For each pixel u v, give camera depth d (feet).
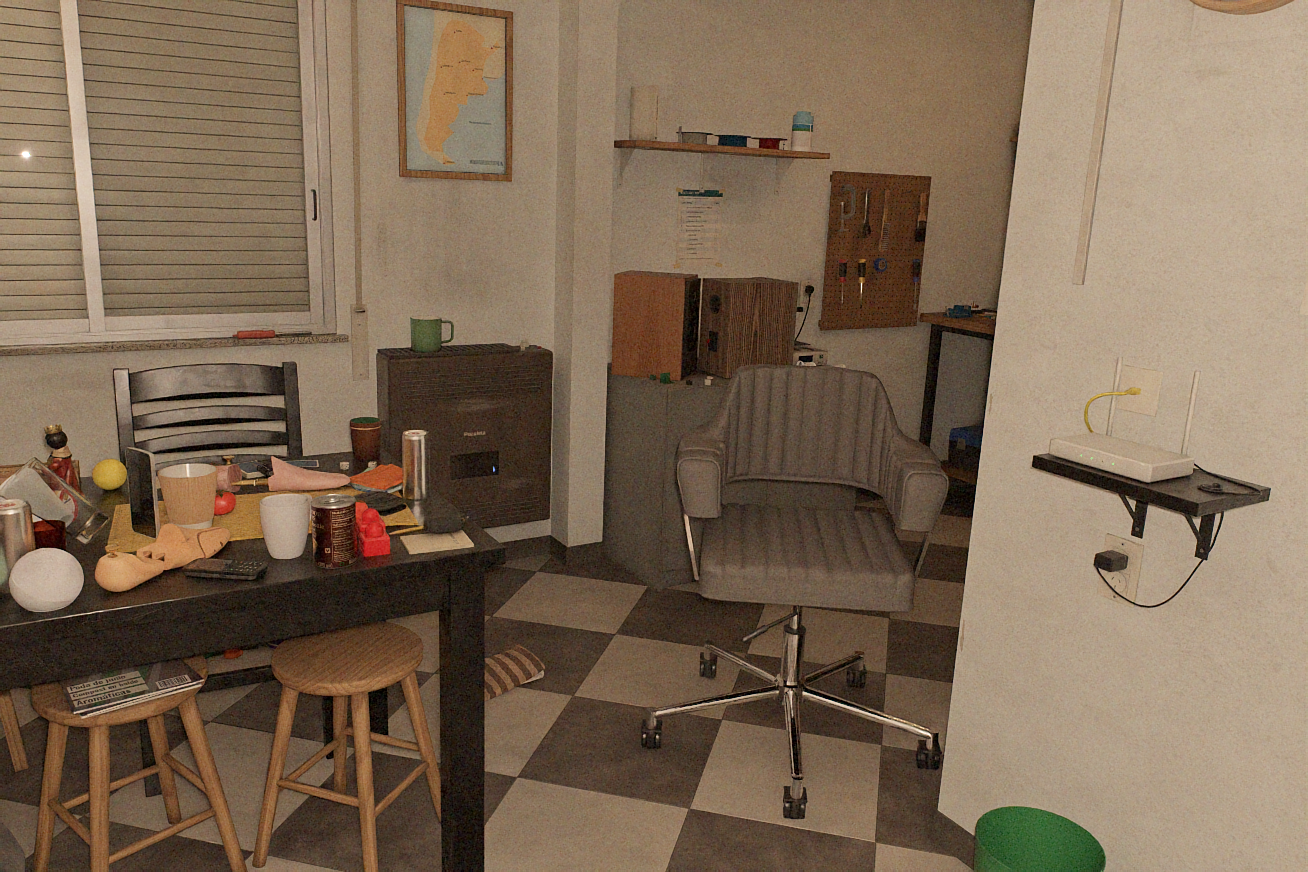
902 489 7.892
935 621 11.549
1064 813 6.587
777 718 9.275
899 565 7.800
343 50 10.522
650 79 12.410
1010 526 6.755
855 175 14.315
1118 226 5.892
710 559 7.785
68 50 9.343
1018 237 6.495
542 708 9.274
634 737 8.852
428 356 11.177
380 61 10.735
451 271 11.650
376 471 7.642
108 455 10.228
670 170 12.837
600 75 11.533
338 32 10.458
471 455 11.682
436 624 10.925
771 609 11.690
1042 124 6.268
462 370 11.398
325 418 11.278
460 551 6.190
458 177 11.389
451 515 6.844
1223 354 5.434
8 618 5.028
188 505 6.188
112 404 10.144
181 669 6.468
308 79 10.548
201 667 6.608
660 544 11.910
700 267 13.396
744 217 13.581
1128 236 5.844
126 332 10.137
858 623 11.408
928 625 11.434
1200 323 5.526
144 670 6.435
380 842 7.316
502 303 12.062
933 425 16.388
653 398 11.747
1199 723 5.736
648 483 12.021
